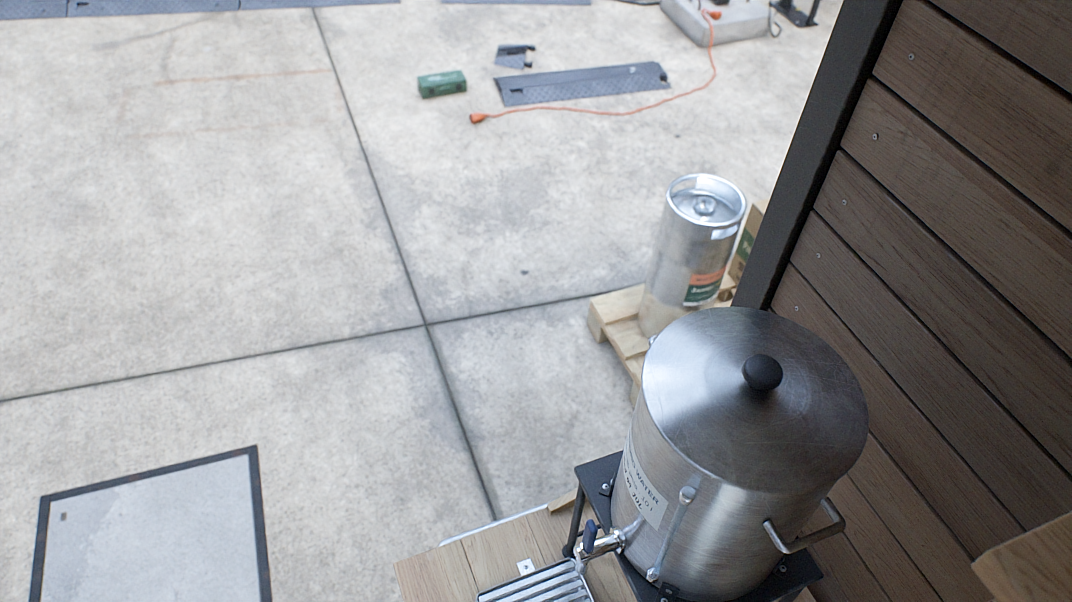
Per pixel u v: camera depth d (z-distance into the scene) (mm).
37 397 2431
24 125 3381
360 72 3812
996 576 512
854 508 1051
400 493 2269
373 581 2087
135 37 3927
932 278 817
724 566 820
